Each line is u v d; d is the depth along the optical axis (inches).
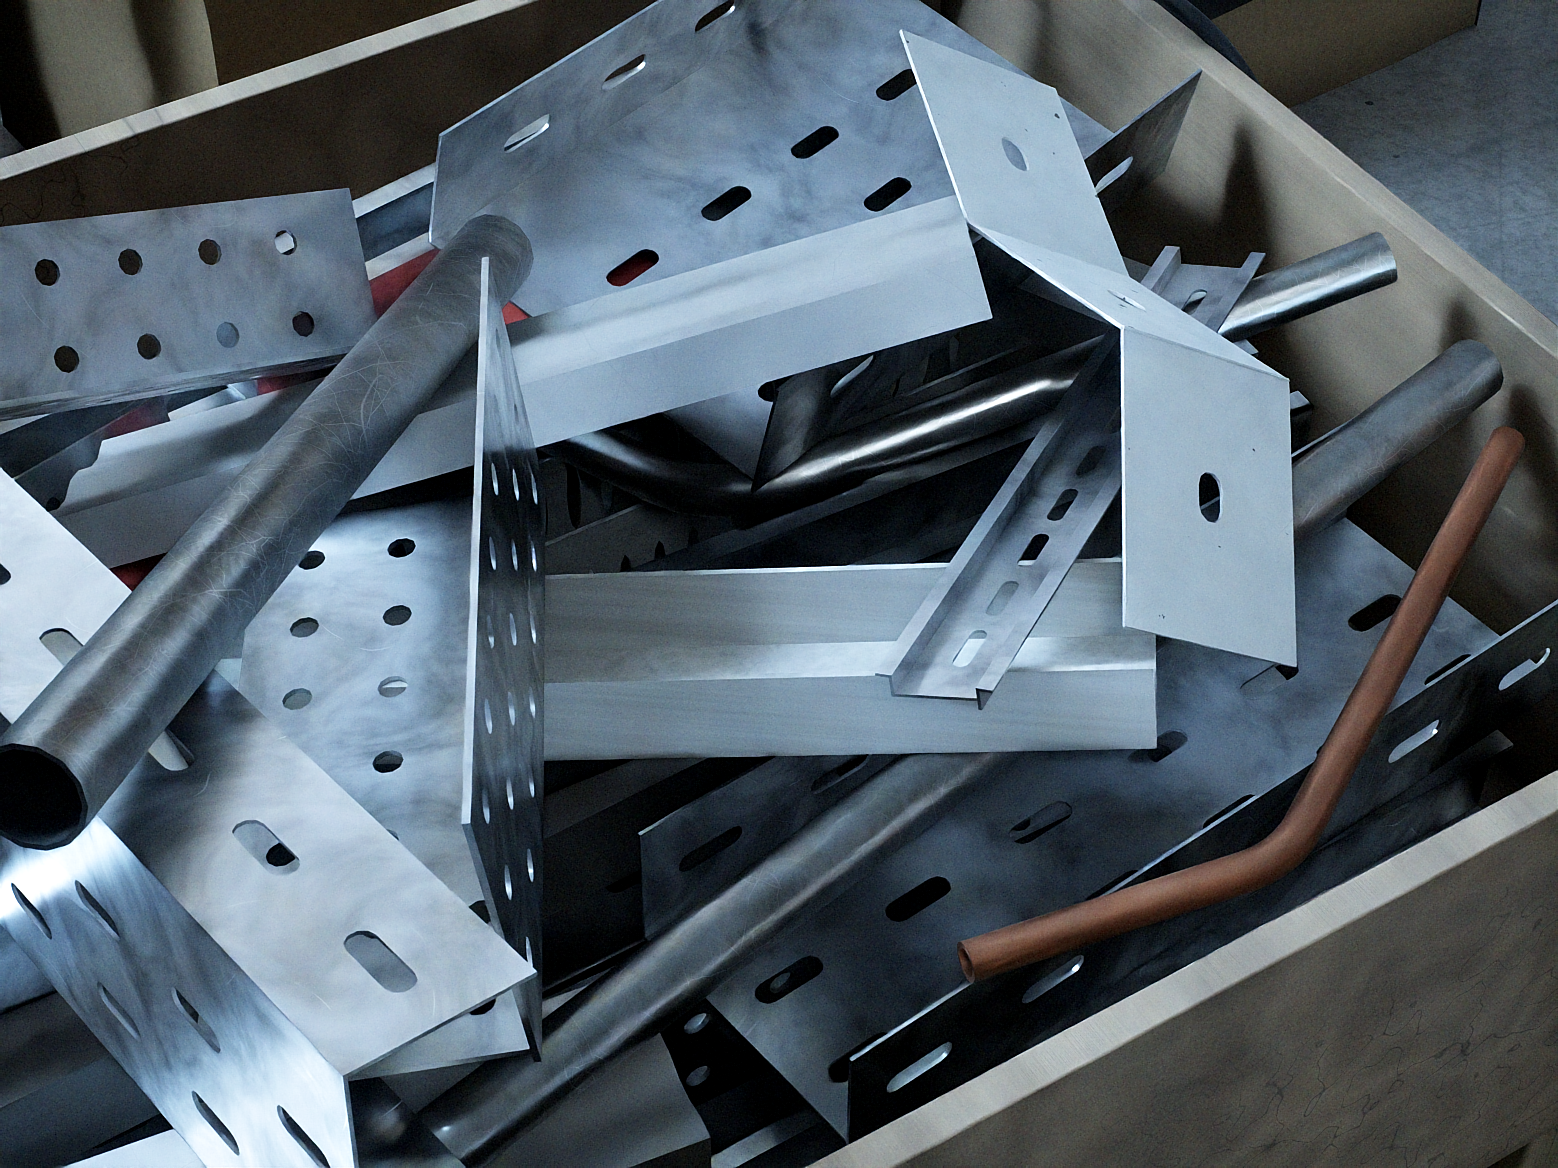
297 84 40.48
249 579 27.64
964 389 36.42
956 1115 28.02
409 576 32.74
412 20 45.10
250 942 24.38
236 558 27.62
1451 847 30.44
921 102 40.91
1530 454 37.39
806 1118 32.26
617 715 31.45
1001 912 33.26
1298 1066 31.41
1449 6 60.84
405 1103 29.70
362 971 24.05
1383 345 39.35
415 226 40.00
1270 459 33.15
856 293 32.58
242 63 44.13
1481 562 39.29
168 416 37.92
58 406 33.37
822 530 36.35
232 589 27.32
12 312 34.16
